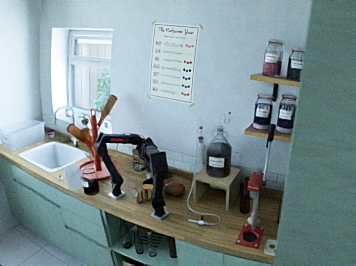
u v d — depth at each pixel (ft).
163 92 5.550
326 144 1.118
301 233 1.229
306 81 1.071
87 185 4.072
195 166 5.830
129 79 5.585
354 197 1.159
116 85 5.659
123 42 5.408
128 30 5.334
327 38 1.026
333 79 1.058
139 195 4.680
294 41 5.051
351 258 1.238
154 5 5.153
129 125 5.844
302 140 1.125
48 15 5.482
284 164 5.609
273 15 4.981
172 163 5.890
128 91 5.653
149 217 4.108
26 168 4.203
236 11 5.030
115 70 5.579
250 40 5.128
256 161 5.661
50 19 5.500
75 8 5.352
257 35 5.094
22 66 5.212
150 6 5.166
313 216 1.201
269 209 5.199
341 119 1.089
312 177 1.157
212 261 4.030
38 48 5.698
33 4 5.123
